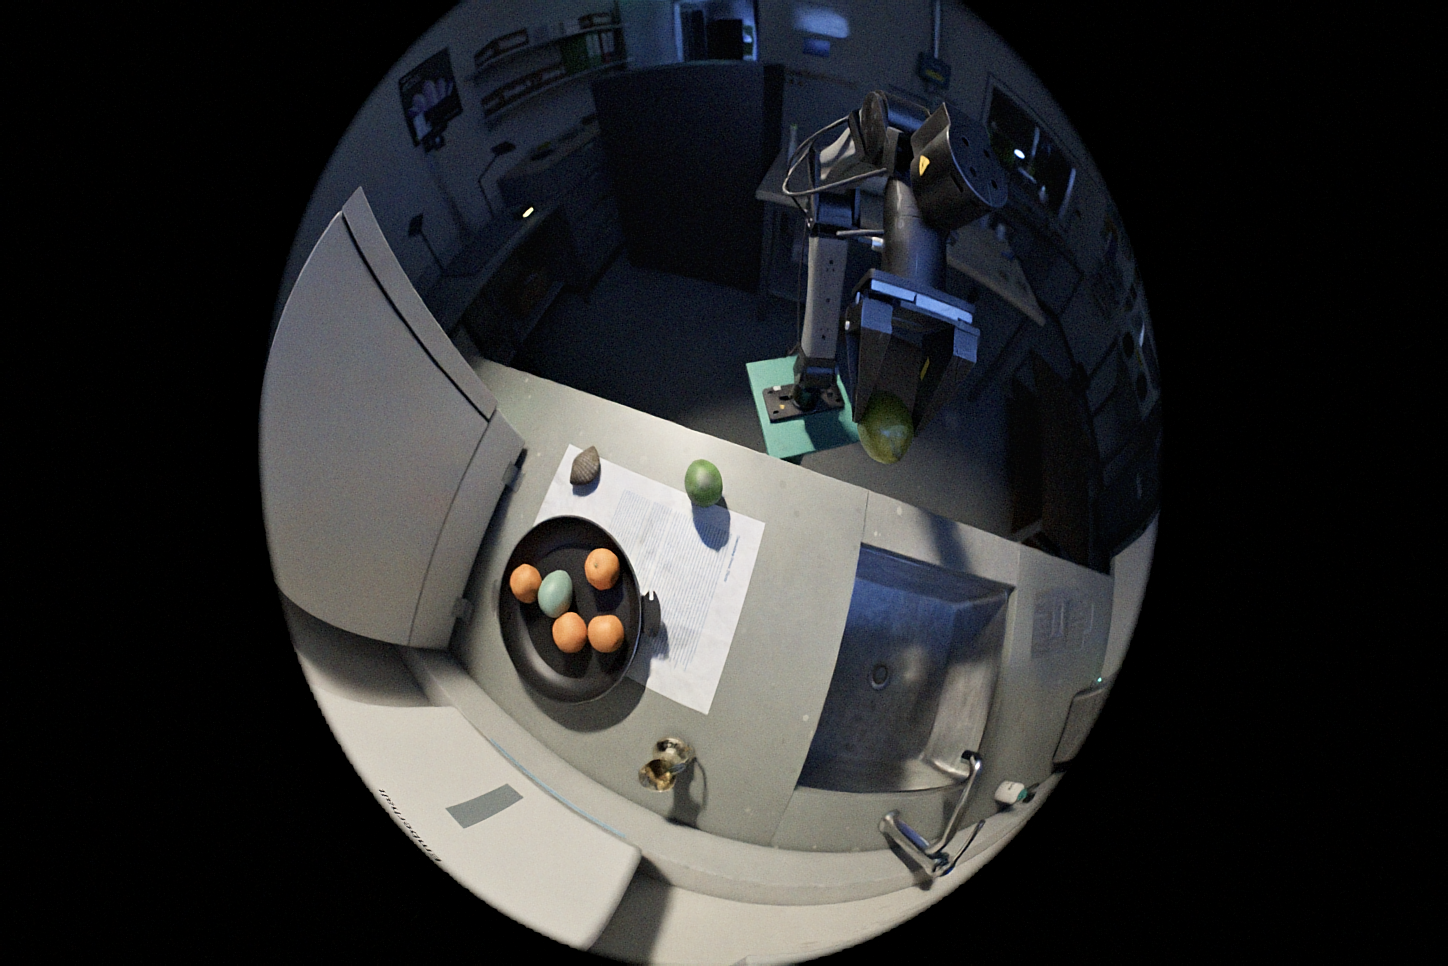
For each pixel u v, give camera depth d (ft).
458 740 0.581
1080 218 3.159
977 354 4.975
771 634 1.469
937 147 0.391
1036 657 1.019
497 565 1.658
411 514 1.093
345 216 0.346
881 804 0.943
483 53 2.111
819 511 1.725
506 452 1.786
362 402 0.730
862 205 3.897
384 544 0.909
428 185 3.136
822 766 1.443
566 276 6.811
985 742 0.955
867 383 0.780
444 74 1.790
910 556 1.563
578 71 4.590
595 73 5.507
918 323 0.745
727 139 4.149
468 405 1.402
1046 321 6.685
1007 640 1.243
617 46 5.473
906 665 1.905
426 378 1.084
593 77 5.543
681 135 4.322
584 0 3.204
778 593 1.556
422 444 1.129
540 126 5.028
